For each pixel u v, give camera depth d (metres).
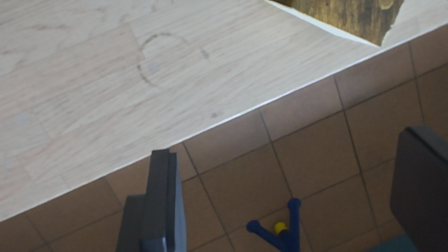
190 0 0.448
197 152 1.535
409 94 1.631
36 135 0.467
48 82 0.449
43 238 1.533
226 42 0.473
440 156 0.109
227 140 1.542
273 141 1.583
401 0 0.389
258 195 1.658
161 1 0.443
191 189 1.586
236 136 1.544
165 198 0.098
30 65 0.439
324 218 1.768
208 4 0.454
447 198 0.104
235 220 1.679
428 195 0.113
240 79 0.492
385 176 1.753
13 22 0.421
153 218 0.092
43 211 1.494
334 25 0.385
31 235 1.518
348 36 0.435
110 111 0.474
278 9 0.471
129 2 0.437
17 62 0.436
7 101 0.448
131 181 1.522
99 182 1.498
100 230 1.569
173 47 0.462
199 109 0.495
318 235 1.794
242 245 1.731
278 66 0.496
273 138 1.579
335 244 1.832
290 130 1.581
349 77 1.551
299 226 1.622
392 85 1.601
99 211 1.540
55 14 0.426
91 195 1.510
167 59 0.466
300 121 1.576
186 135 0.504
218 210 1.645
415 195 0.120
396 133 1.685
